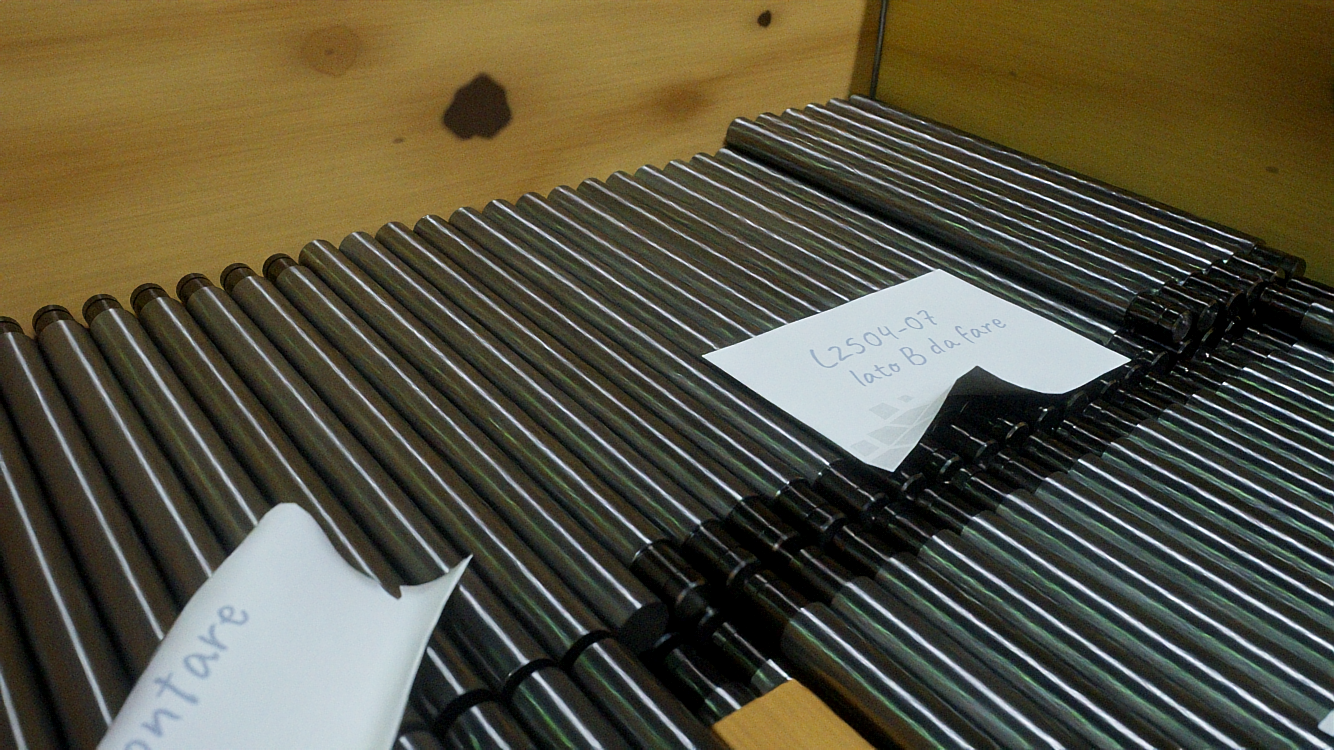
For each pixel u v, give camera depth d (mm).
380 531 364
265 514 365
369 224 565
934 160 639
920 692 308
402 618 323
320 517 363
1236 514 386
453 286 514
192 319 480
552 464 395
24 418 409
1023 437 438
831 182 622
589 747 288
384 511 368
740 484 388
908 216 583
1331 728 301
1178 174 596
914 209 580
